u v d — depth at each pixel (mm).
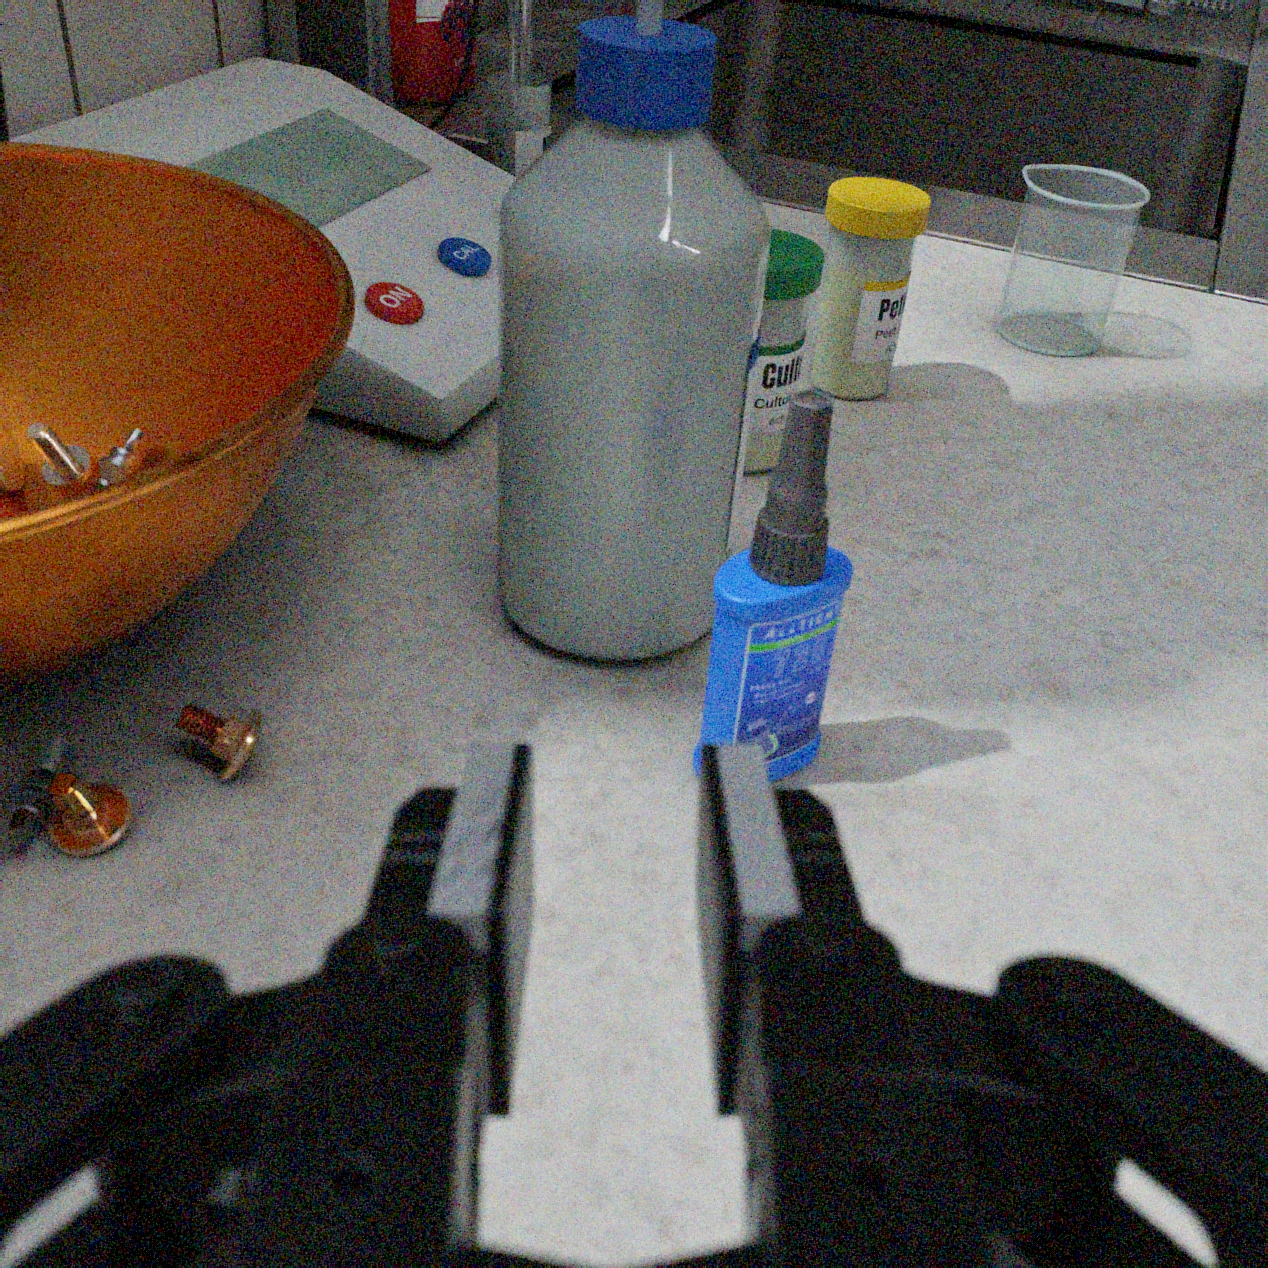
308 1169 78
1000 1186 104
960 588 446
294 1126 81
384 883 126
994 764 375
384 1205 76
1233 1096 93
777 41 1262
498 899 116
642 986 304
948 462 515
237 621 402
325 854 329
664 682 394
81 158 435
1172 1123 90
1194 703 405
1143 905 336
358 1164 79
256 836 332
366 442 495
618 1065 287
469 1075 96
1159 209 1216
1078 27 1200
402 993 102
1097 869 345
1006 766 375
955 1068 103
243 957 302
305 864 326
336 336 337
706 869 138
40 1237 248
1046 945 323
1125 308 657
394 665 391
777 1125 82
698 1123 277
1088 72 1179
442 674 389
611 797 353
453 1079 86
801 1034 98
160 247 436
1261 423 564
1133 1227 107
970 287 664
